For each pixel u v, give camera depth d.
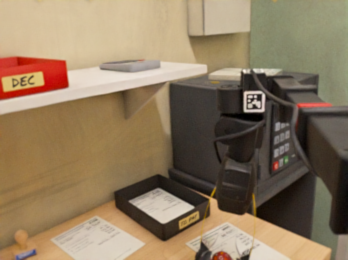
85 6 0.909
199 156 1.118
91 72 0.852
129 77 0.747
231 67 1.392
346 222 0.213
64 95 0.632
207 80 1.155
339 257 1.355
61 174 0.944
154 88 0.921
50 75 0.616
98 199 1.045
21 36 0.809
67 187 0.964
